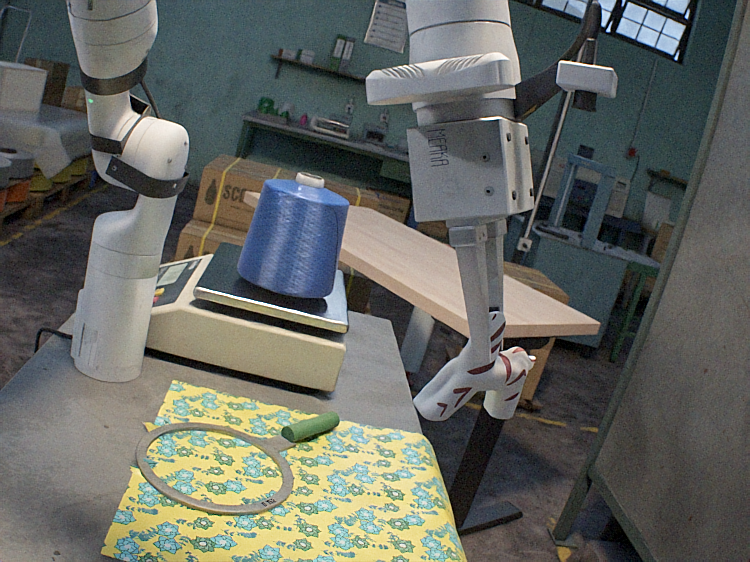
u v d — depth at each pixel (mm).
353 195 3836
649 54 6354
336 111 6328
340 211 988
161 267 1195
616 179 5993
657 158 6640
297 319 961
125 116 792
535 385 3308
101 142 761
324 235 978
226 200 3476
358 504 747
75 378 828
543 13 6196
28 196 3918
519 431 3059
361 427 933
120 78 688
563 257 4212
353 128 6380
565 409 3466
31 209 3996
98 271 812
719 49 6373
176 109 6215
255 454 790
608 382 4081
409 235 2605
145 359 943
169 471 702
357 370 1125
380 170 5811
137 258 813
